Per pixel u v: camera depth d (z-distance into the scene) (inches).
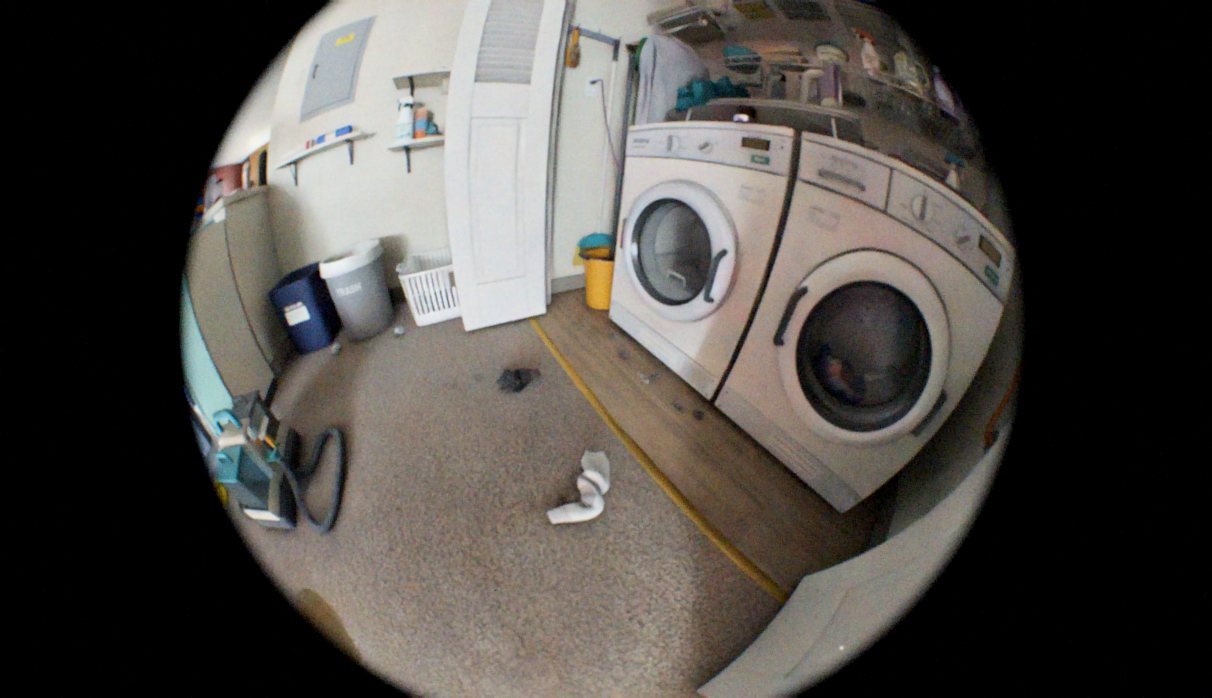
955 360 5.78
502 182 31.53
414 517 14.99
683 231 43.53
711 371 30.16
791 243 18.46
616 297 43.82
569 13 20.73
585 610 11.17
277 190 15.94
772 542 15.19
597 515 19.12
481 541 15.16
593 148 43.30
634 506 20.08
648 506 20.09
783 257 19.52
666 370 37.28
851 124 11.21
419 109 29.94
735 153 19.73
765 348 23.25
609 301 50.38
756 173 18.99
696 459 24.70
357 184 30.19
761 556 14.17
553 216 46.86
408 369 31.16
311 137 16.76
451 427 24.93
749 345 24.87
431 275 50.12
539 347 39.34
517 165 31.43
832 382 20.60
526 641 7.79
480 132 25.88
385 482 16.78
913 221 7.96
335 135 19.68
